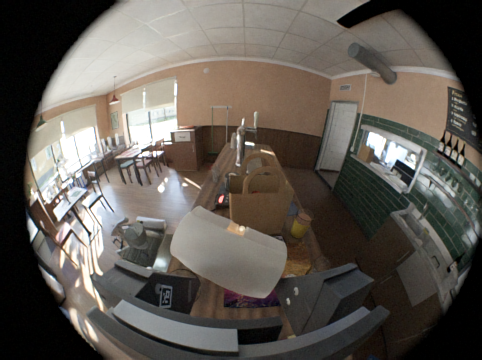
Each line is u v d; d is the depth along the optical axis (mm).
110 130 2444
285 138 3233
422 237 474
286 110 2836
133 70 1353
